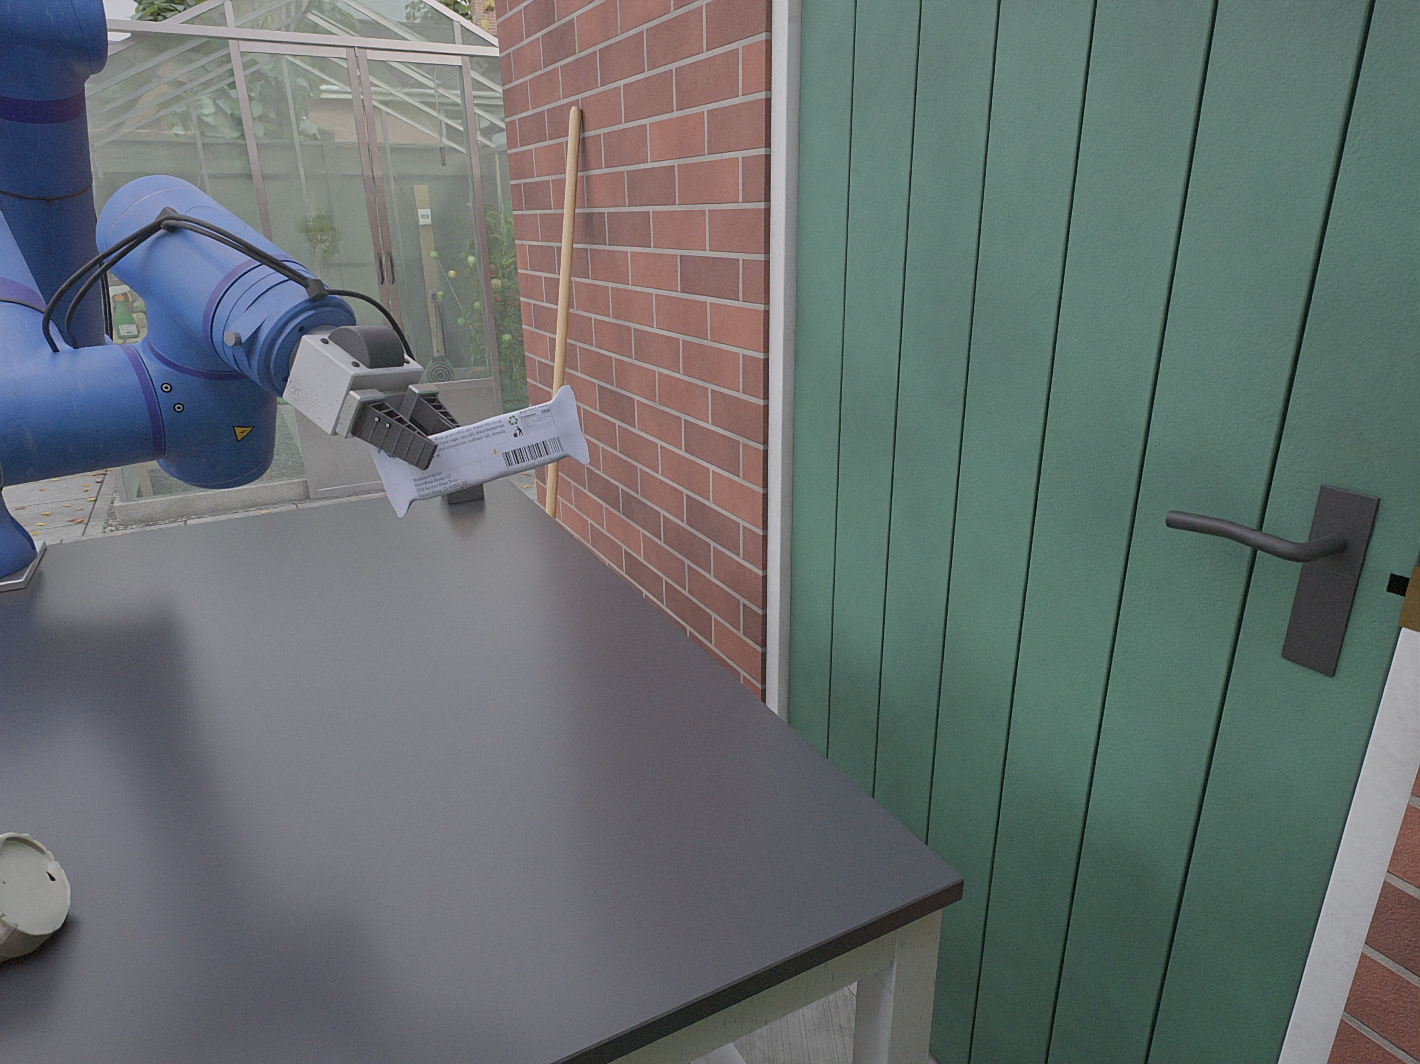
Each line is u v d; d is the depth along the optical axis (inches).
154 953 24.85
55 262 43.97
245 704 37.59
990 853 46.46
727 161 54.89
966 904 48.98
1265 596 31.16
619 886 27.11
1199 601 33.41
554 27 75.02
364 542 56.27
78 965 24.48
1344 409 27.88
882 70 43.16
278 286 26.32
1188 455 32.75
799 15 48.13
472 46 156.12
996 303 39.49
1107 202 33.82
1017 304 38.47
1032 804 43.10
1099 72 33.15
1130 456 34.90
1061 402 37.35
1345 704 29.44
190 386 28.94
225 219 27.49
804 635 59.02
